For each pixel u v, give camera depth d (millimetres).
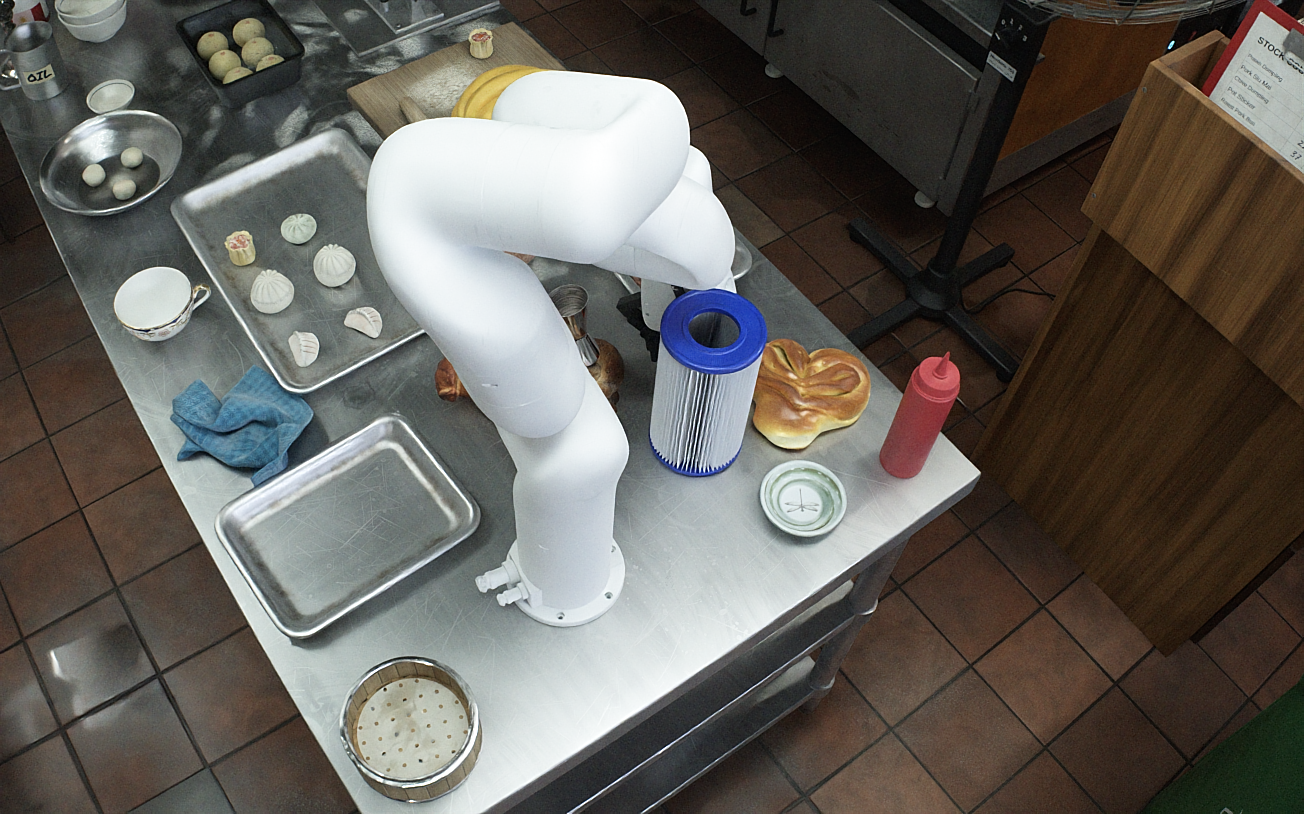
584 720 1102
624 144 709
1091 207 1577
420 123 729
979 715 1995
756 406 1317
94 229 1428
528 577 1132
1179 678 2060
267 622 1132
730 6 2890
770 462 1298
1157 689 2044
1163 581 1997
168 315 1347
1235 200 1361
